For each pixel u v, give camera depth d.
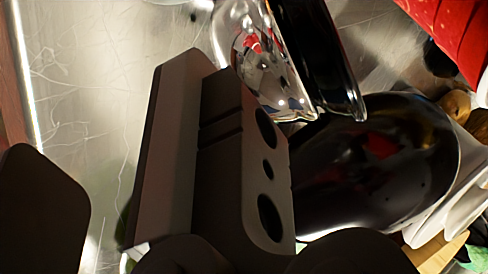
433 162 0.310
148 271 0.055
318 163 0.319
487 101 0.190
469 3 0.161
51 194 0.105
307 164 0.323
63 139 0.230
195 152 0.074
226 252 0.060
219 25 0.206
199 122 0.078
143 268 0.058
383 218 0.317
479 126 0.621
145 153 0.073
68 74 0.207
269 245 0.066
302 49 0.192
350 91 0.193
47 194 0.104
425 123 0.314
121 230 0.315
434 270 0.730
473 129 0.623
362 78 0.389
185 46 0.240
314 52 0.189
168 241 0.058
